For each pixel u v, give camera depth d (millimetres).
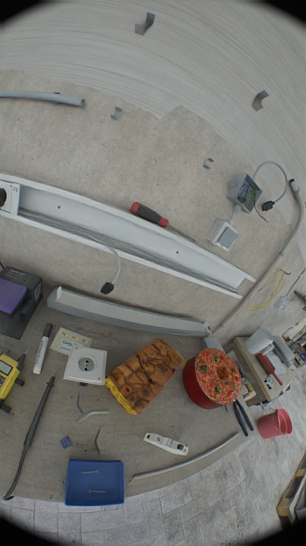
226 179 310
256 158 276
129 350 355
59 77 101
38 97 110
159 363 298
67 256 368
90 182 276
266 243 449
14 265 344
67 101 139
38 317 290
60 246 348
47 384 180
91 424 156
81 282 425
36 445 76
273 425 576
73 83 123
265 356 692
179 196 328
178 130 233
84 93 146
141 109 195
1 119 111
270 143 244
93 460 95
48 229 264
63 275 400
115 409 202
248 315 727
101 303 424
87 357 255
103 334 361
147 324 440
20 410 109
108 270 416
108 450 122
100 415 179
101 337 350
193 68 127
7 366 142
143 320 448
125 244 353
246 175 271
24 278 272
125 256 335
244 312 693
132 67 122
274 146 248
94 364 251
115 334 381
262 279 529
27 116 138
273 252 481
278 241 453
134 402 192
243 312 690
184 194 326
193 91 171
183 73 138
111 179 282
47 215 291
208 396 242
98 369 233
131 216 285
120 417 190
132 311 462
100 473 78
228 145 256
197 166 288
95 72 117
